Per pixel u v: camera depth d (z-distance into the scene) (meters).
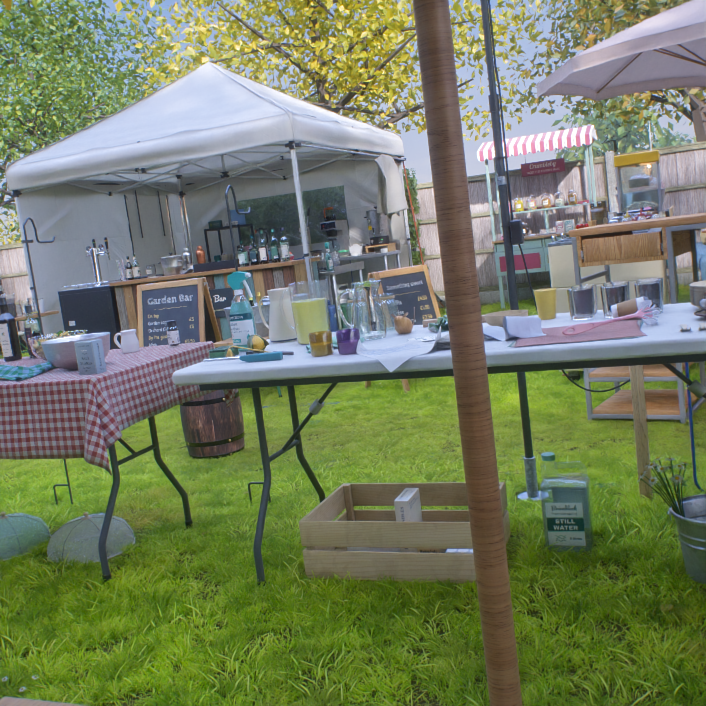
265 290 7.565
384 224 9.799
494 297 10.964
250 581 2.801
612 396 4.585
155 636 2.410
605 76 7.169
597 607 2.303
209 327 6.543
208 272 7.698
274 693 2.075
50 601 2.798
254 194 10.708
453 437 4.309
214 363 2.704
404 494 2.819
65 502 4.068
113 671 2.276
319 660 2.199
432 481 3.666
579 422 4.323
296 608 2.530
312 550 2.757
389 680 2.069
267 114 7.225
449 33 0.987
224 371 2.528
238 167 10.753
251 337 2.818
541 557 2.704
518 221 3.125
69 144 8.287
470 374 1.033
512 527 2.956
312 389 6.302
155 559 3.081
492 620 1.076
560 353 2.161
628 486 3.221
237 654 2.275
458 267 1.015
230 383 2.591
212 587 2.767
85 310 8.294
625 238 4.080
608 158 10.153
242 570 2.902
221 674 2.214
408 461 4.001
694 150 9.860
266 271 7.530
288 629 2.426
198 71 8.860
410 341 2.595
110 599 2.755
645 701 1.843
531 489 3.279
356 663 2.164
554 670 2.030
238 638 2.371
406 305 5.875
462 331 1.027
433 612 2.380
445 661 2.095
